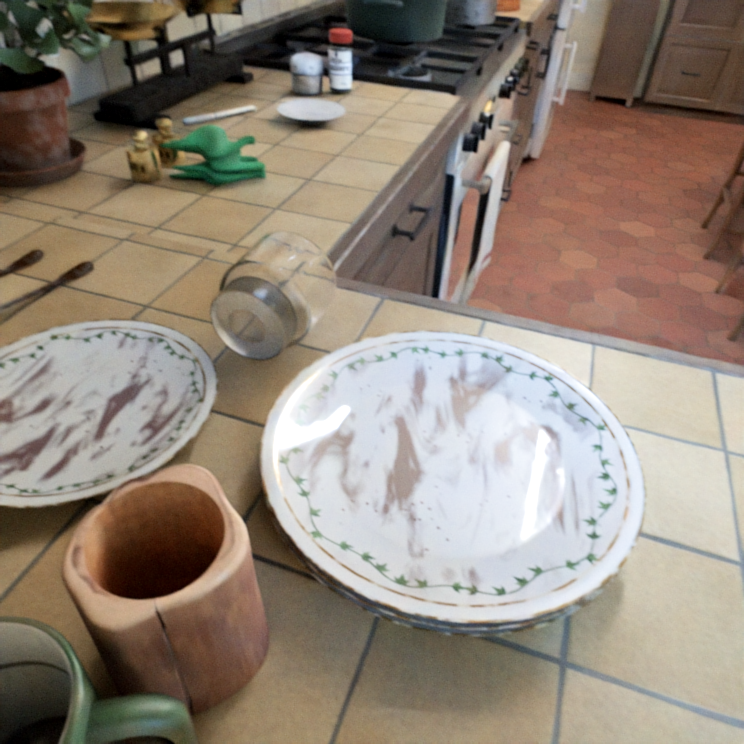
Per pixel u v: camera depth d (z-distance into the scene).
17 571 0.349
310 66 1.090
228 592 0.254
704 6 3.760
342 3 1.818
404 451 0.406
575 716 0.300
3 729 0.270
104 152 0.859
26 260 0.615
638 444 0.449
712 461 0.438
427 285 1.363
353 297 0.590
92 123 0.953
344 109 1.003
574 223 2.804
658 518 0.396
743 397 0.496
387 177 0.829
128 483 0.283
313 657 0.317
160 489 0.287
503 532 0.358
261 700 0.300
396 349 0.476
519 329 0.559
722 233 2.490
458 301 1.808
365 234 0.705
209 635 0.261
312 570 0.333
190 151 0.769
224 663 0.281
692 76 4.000
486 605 0.308
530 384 0.455
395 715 0.297
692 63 3.957
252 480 0.408
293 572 0.355
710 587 0.358
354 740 0.287
